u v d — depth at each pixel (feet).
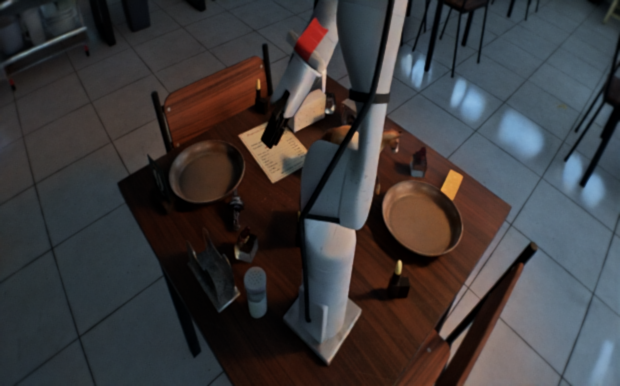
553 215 6.649
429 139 7.903
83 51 9.865
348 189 1.559
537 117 8.733
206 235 2.491
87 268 5.478
